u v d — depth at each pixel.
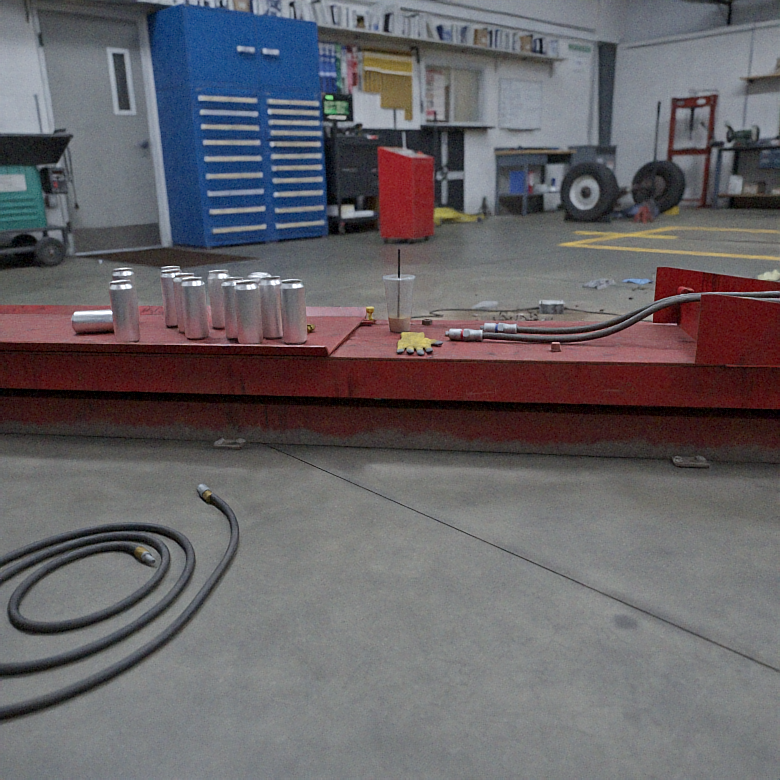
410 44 9.261
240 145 7.129
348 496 1.666
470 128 10.206
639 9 12.008
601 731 0.957
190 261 6.172
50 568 1.374
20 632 1.199
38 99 6.475
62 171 6.123
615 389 1.765
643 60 12.001
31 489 1.749
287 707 1.015
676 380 1.734
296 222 7.758
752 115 10.982
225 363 1.920
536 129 11.345
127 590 1.312
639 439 1.822
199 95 6.742
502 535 1.472
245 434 2.006
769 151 10.257
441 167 10.084
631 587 1.280
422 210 7.201
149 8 6.943
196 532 1.518
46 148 5.953
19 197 5.924
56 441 2.064
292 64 7.350
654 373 1.738
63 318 2.390
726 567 1.334
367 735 0.961
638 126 12.306
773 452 1.775
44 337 2.113
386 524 1.530
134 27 6.909
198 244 7.183
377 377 1.860
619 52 12.266
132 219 7.256
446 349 1.906
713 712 0.985
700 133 11.592
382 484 1.725
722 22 11.148
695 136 11.659
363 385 1.873
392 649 1.132
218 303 2.128
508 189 11.189
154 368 1.960
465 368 1.813
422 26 9.006
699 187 11.788
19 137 5.777
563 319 3.503
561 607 1.227
